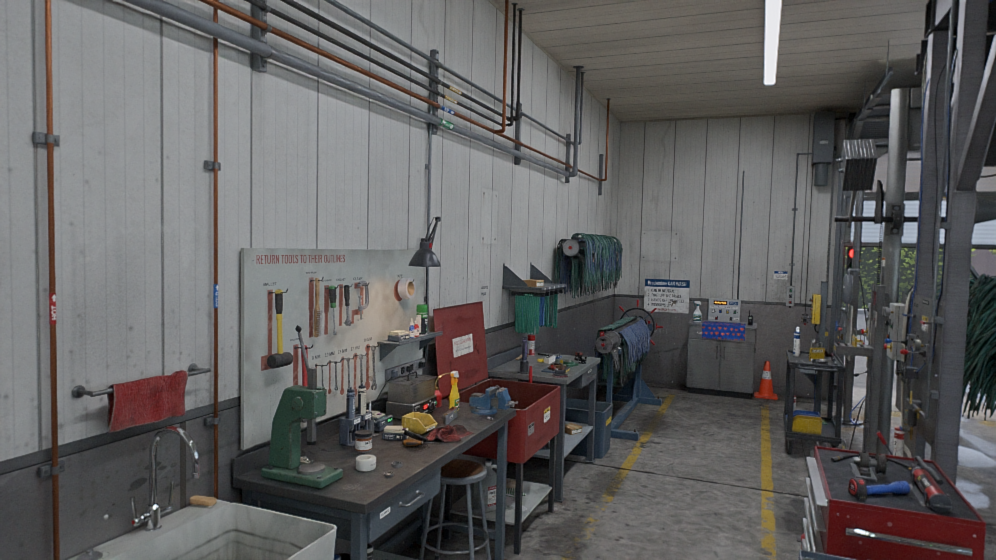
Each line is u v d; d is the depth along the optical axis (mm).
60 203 1866
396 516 2540
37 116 1796
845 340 7111
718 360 8100
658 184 8773
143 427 2151
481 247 4687
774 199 8239
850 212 5003
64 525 1919
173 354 2251
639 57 5957
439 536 3710
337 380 3087
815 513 2469
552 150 6142
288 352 2660
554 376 4624
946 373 3387
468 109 4238
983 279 4954
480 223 4651
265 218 2638
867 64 5995
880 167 7730
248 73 2516
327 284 2982
